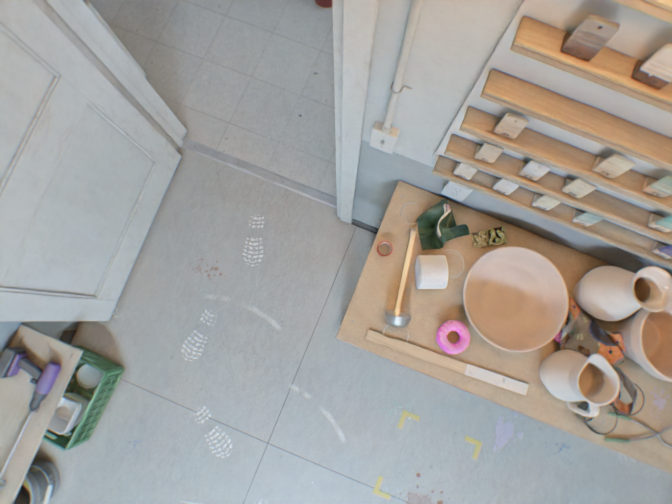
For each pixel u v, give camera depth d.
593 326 1.358
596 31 0.546
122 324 2.290
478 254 1.436
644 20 0.542
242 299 2.318
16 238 1.473
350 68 0.921
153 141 2.097
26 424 1.762
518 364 1.381
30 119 1.371
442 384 2.258
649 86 0.593
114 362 2.242
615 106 0.712
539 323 1.354
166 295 2.317
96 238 1.942
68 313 1.910
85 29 1.491
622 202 0.987
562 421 1.354
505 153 1.003
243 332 2.290
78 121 1.571
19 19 1.198
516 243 1.443
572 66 0.596
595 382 1.274
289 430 2.215
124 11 2.582
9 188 1.372
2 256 1.439
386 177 1.507
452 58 0.784
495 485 2.181
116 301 2.286
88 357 2.153
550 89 0.737
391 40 0.802
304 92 2.508
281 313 2.308
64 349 1.840
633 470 2.197
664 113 0.681
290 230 2.379
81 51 1.513
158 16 2.578
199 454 2.191
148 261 2.345
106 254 2.064
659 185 0.812
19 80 1.282
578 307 1.348
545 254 1.438
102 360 2.207
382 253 1.433
